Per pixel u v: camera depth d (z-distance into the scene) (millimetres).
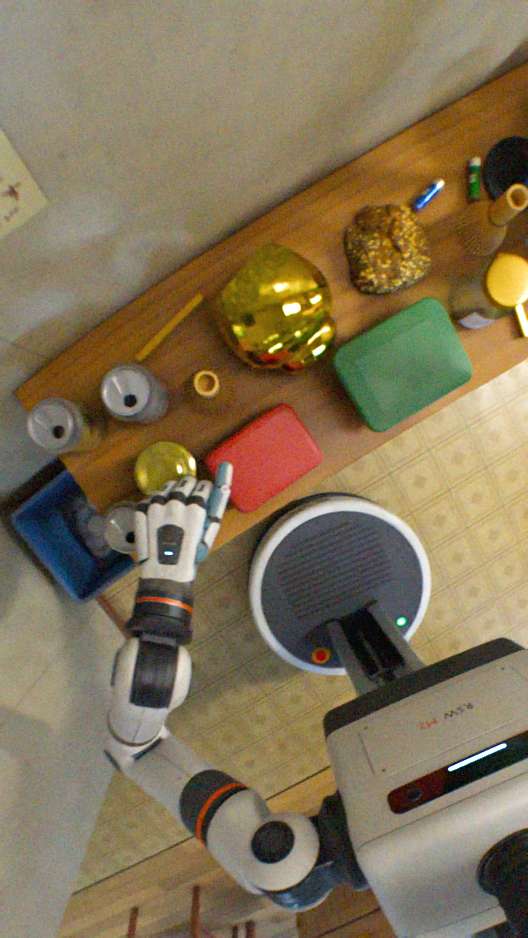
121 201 357
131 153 308
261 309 465
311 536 1263
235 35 255
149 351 579
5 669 924
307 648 1375
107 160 301
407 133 513
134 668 468
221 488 490
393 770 469
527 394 1413
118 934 2143
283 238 550
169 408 616
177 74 261
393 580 1324
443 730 487
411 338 526
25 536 1198
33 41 191
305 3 257
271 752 1805
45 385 590
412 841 390
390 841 397
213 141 348
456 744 461
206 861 1992
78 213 338
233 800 535
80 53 211
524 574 1632
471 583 1627
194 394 612
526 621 1699
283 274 453
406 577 1324
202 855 1977
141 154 315
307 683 1711
